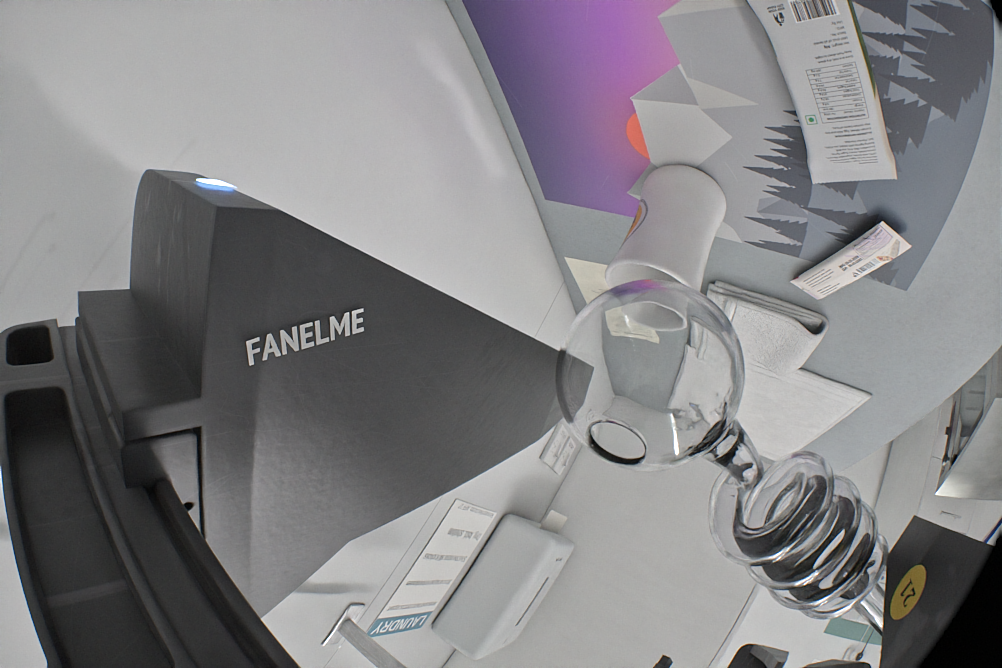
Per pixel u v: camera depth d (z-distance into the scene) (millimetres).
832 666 79
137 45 208
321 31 296
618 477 1044
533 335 690
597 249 587
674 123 345
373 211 383
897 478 1305
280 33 274
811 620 1304
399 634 665
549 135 455
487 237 523
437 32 379
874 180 243
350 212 365
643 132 376
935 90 150
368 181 370
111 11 189
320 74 307
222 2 237
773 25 202
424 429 60
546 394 78
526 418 76
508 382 68
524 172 537
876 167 223
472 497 695
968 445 543
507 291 591
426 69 383
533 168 519
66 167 199
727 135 319
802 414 586
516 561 759
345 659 555
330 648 515
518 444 78
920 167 199
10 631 181
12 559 193
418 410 57
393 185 392
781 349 465
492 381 66
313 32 292
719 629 709
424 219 434
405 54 360
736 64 262
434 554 652
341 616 512
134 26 203
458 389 61
